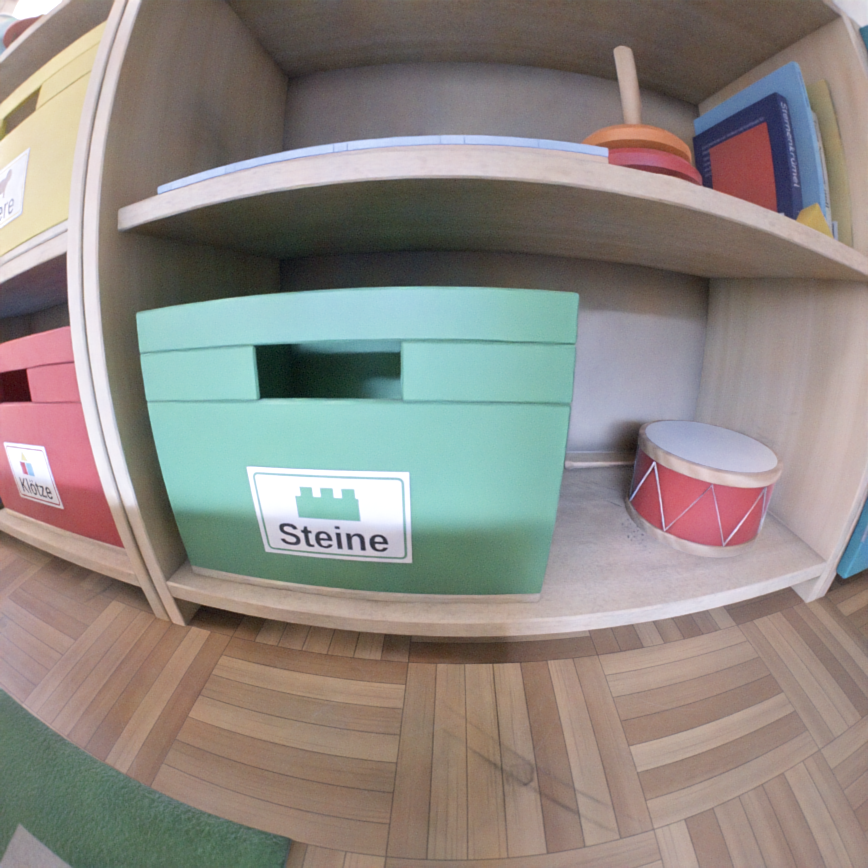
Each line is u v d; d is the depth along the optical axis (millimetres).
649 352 493
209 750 165
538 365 206
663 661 237
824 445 253
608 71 348
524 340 202
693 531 288
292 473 233
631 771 152
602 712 204
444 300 198
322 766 171
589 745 180
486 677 250
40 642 194
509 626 244
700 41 218
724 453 299
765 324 344
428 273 480
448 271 478
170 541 270
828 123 152
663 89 352
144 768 133
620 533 337
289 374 480
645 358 496
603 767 161
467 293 196
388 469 229
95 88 134
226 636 272
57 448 245
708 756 142
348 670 255
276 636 282
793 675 174
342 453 228
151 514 249
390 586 258
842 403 228
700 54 242
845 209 176
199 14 176
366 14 269
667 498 309
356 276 485
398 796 155
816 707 134
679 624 273
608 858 97
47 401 231
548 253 446
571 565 298
